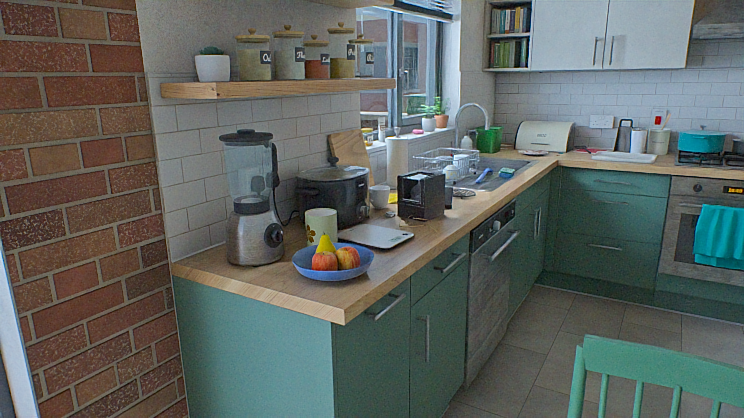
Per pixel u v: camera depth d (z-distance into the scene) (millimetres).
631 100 3350
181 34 1400
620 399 2246
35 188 1127
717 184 2695
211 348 1451
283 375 1312
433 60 3146
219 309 1389
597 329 2861
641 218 2967
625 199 2988
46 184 1146
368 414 1407
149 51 1323
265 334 1311
